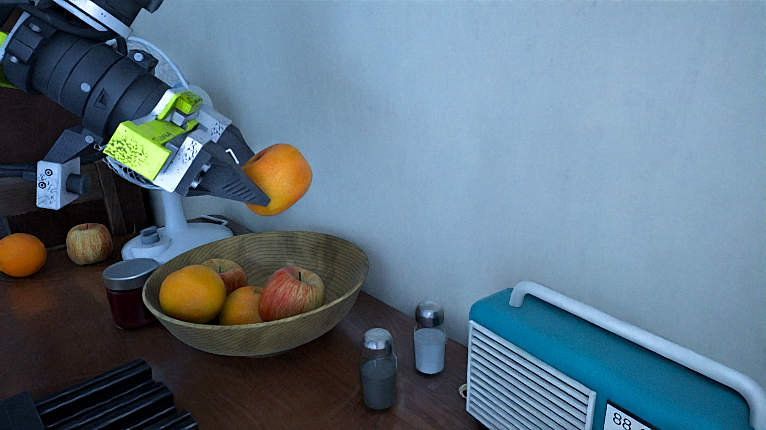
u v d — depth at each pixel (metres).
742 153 0.390
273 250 0.792
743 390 0.314
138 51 0.363
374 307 0.752
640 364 0.378
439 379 0.588
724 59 0.384
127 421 0.506
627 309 0.493
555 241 0.537
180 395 0.575
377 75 0.689
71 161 0.388
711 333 0.439
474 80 0.567
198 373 0.612
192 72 1.180
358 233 0.816
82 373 0.619
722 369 0.324
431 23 0.595
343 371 0.608
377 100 0.702
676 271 0.449
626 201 0.468
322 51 0.772
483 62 0.552
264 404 0.556
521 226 0.566
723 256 0.417
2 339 0.699
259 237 0.792
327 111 0.800
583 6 0.455
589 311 0.399
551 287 0.555
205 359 0.640
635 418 0.350
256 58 0.933
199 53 1.123
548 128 0.511
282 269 0.592
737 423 0.318
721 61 0.386
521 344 0.429
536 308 0.461
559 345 0.407
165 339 0.687
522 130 0.535
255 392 0.576
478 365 0.477
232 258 0.772
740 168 0.393
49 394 0.583
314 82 0.808
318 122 0.827
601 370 0.376
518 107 0.532
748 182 0.391
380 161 0.729
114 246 1.020
